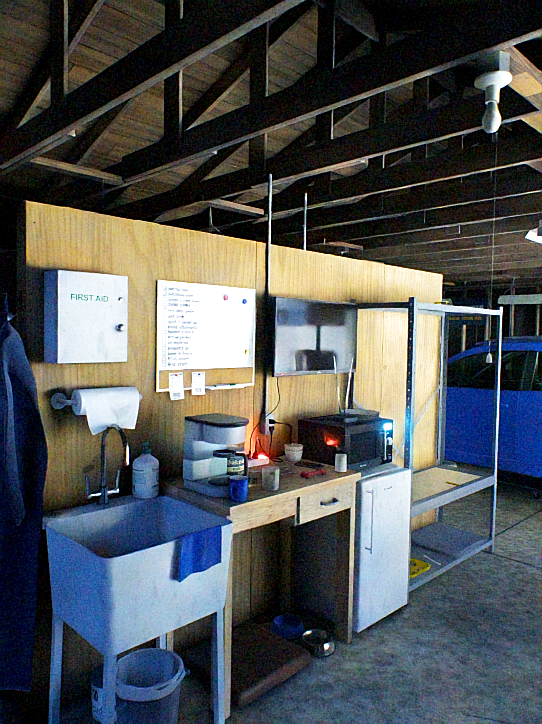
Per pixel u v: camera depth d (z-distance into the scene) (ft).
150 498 8.069
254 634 9.253
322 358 10.619
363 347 12.189
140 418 8.325
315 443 10.179
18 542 7.107
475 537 13.508
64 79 7.970
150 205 14.019
